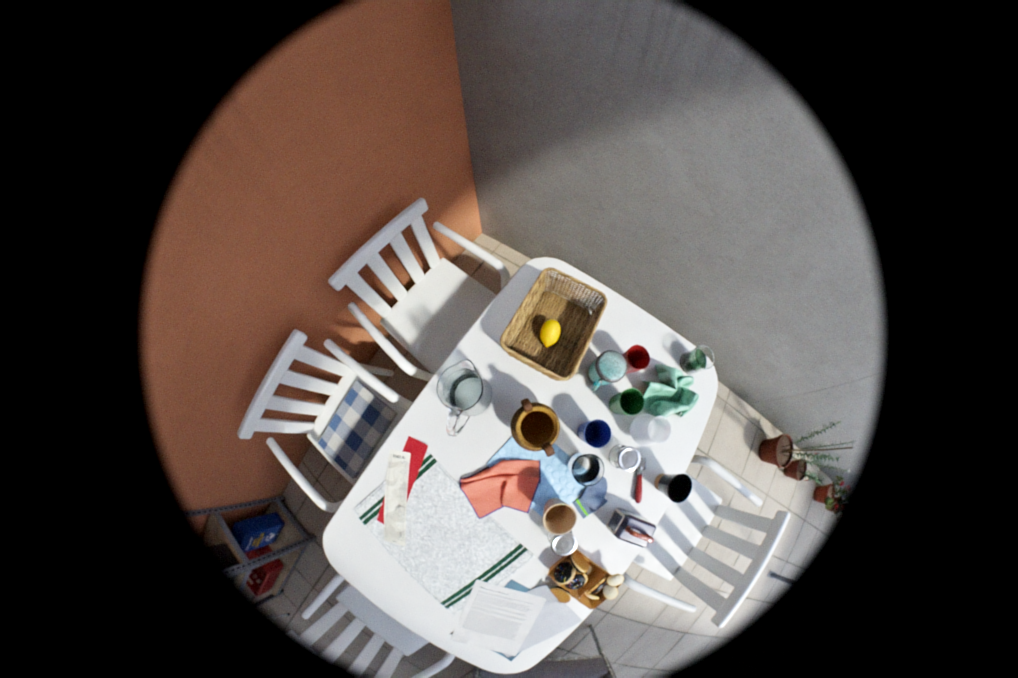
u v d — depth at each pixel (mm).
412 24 436
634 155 723
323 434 887
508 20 463
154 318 282
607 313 800
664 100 494
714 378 719
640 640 811
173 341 365
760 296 782
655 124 580
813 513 952
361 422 913
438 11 443
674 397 684
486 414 695
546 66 586
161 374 333
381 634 586
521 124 864
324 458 1259
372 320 1309
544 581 523
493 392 717
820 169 299
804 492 1048
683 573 659
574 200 1079
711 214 704
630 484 619
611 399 687
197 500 492
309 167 565
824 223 389
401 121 732
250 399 751
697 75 367
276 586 789
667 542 762
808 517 951
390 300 1359
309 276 809
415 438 669
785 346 828
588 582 502
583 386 721
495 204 1437
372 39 398
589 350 758
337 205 750
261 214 511
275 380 648
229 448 682
